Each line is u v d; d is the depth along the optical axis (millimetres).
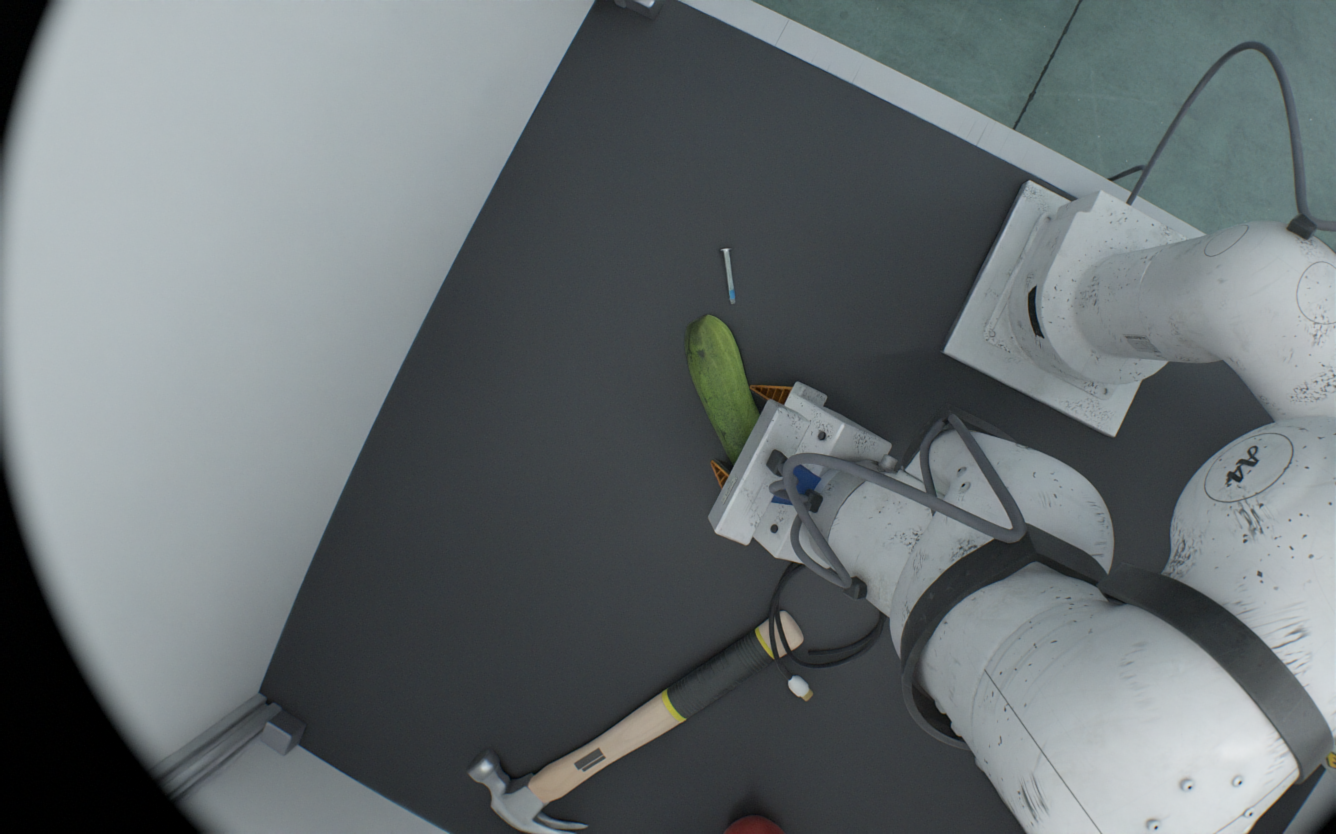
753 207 604
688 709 564
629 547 593
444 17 420
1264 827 580
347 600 591
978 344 583
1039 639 204
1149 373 507
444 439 597
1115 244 510
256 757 541
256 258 361
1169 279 377
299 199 374
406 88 420
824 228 603
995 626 227
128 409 311
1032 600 228
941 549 298
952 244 602
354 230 440
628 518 594
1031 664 196
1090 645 186
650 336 600
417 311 581
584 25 610
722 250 593
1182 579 186
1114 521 593
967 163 605
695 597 591
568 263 602
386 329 543
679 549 593
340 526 594
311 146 363
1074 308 499
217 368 368
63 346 255
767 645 565
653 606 591
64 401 266
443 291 601
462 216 577
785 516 458
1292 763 147
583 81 608
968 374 598
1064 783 163
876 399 597
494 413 597
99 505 310
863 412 597
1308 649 151
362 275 474
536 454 596
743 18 613
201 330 342
